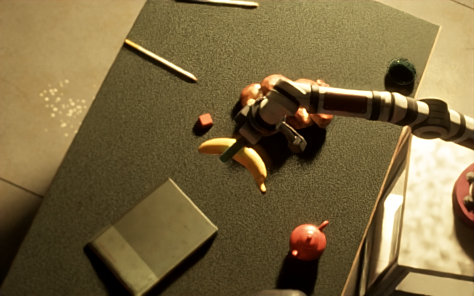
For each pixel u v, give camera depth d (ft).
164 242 6.446
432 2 10.709
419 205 7.083
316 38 7.326
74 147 6.679
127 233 6.450
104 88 6.894
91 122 6.774
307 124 6.906
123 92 6.905
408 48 7.415
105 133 6.758
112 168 6.664
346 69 7.259
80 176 6.602
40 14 9.909
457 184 7.035
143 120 6.844
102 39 9.906
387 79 7.279
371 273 8.847
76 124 9.489
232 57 7.153
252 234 6.636
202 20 7.238
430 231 7.014
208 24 7.232
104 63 9.801
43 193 9.150
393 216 9.104
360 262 9.385
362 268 8.935
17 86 9.547
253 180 6.795
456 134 5.716
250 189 6.764
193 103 6.957
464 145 5.882
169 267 6.369
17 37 9.763
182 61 7.076
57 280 6.285
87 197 6.550
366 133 7.075
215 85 7.041
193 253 6.496
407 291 8.490
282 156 6.901
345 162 6.958
